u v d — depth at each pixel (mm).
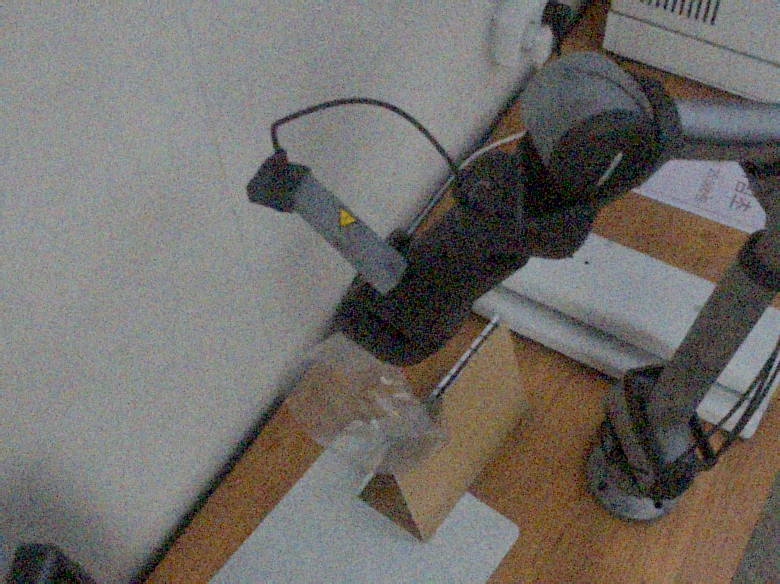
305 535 1011
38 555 664
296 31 842
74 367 760
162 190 766
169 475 978
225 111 797
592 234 1135
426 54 1104
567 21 1280
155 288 815
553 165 542
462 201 607
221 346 962
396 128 1116
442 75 1171
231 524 1025
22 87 593
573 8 1529
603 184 554
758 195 684
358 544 1001
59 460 795
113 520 915
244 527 1023
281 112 876
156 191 759
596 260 1107
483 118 1368
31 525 798
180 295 854
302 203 649
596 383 1109
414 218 1291
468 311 721
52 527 827
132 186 730
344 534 1009
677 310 1057
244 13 764
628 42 1431
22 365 703
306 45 866
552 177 549
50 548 668
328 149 988
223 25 746
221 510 1036
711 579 958
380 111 1060
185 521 1057
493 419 1035
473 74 1262
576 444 1061
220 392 1002
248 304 975
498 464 1052
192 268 853
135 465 909
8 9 558
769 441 1050
